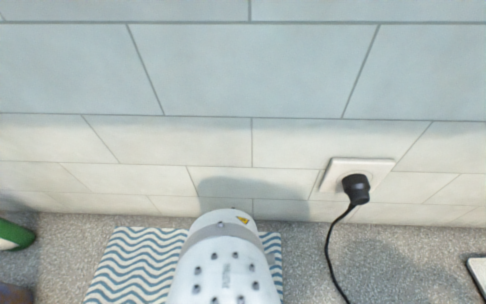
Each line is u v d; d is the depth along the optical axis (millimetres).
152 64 208
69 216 501
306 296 400
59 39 193
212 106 244
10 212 509
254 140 285
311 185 365
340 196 390
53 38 193
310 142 283
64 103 250
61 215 503
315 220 477
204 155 314
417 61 194
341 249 448
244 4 166
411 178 336
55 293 409
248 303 121
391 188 361
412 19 169
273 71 208
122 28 184
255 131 272
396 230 470
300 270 426
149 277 422
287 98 231
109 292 408
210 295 123
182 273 148
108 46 196
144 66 210
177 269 164
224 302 119
